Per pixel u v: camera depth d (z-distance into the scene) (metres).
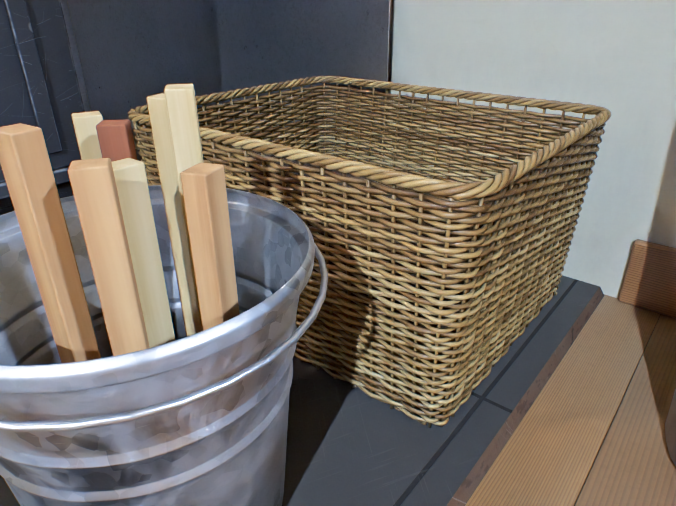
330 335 0.527
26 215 0.256
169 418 0.250
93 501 0.267
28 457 0.252
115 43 1.174
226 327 0.237
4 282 0.353
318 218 0.442
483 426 0.474
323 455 0.444
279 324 0.283
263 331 0.268
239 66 0.949
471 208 0.358
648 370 0.562
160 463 0.264
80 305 0.285
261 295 0.406
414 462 0.438
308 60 0.844
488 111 0.668
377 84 0.760
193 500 0.290
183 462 0.272
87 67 1.287
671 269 0.629
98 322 0.418
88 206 0.235
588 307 0.659
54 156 0.615
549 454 0.460
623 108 0.612
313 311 0.288
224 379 0.259
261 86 0.725
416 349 0.436
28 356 0.372
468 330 0.425
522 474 0.441
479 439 0.460
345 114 0.835
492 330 0.487
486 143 0.687
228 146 0.483
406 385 0.463
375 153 0.801
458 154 0.767
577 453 0.461
